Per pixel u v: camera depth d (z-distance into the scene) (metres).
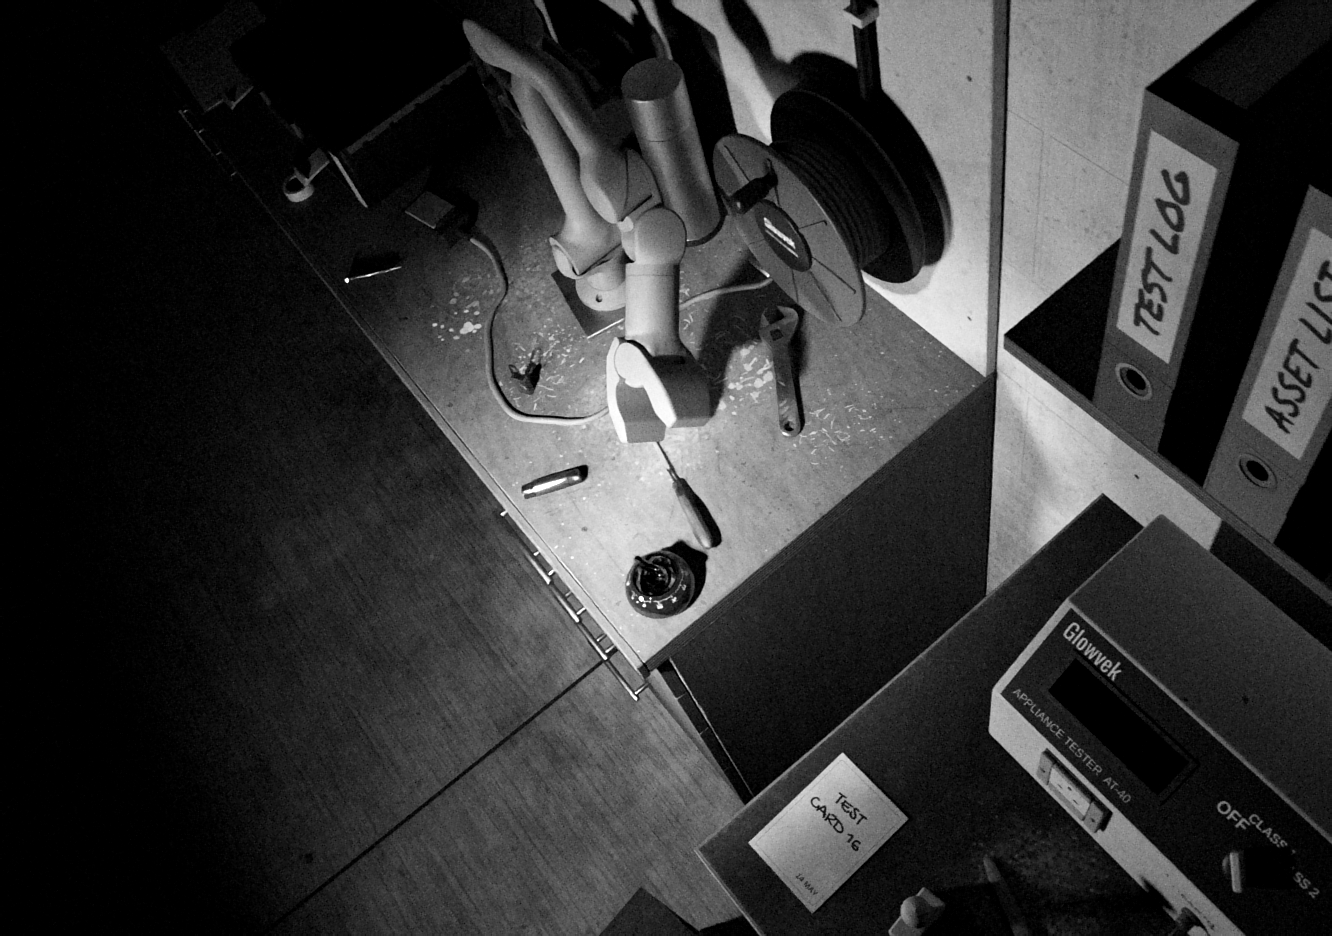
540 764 2.272
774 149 1.326
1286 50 0.580
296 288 3.127
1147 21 0.865
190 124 2.357
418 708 2.393
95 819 2.418
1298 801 0.962
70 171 3.658
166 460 2.907
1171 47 0.862
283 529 2.711
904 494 1.529
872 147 1.226
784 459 1.463
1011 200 1.186
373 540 2.638
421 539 2.611
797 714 1.832
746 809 1.285
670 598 1.356
